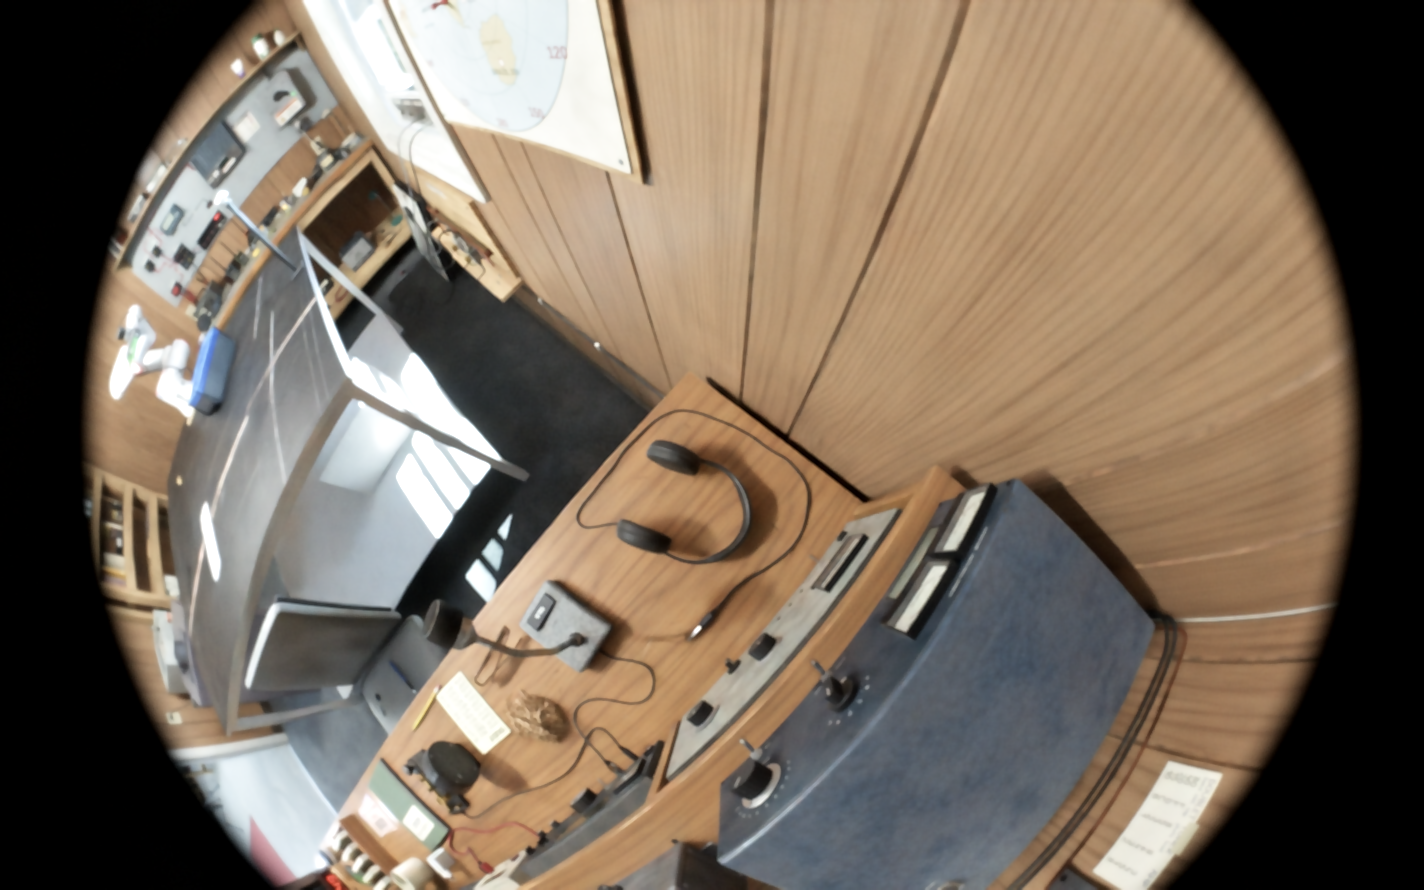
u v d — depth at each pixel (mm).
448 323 1607
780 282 348
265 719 381
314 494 1108
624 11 159
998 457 309
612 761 444
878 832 145
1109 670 163
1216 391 92
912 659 189
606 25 168
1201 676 114
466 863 341
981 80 99
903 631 209
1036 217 137
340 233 1514
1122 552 235
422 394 1238
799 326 386
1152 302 108
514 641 532
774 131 207
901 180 183
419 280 1721
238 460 455
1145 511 187
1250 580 87
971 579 198
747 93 189
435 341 1578
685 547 584
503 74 264
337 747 884
